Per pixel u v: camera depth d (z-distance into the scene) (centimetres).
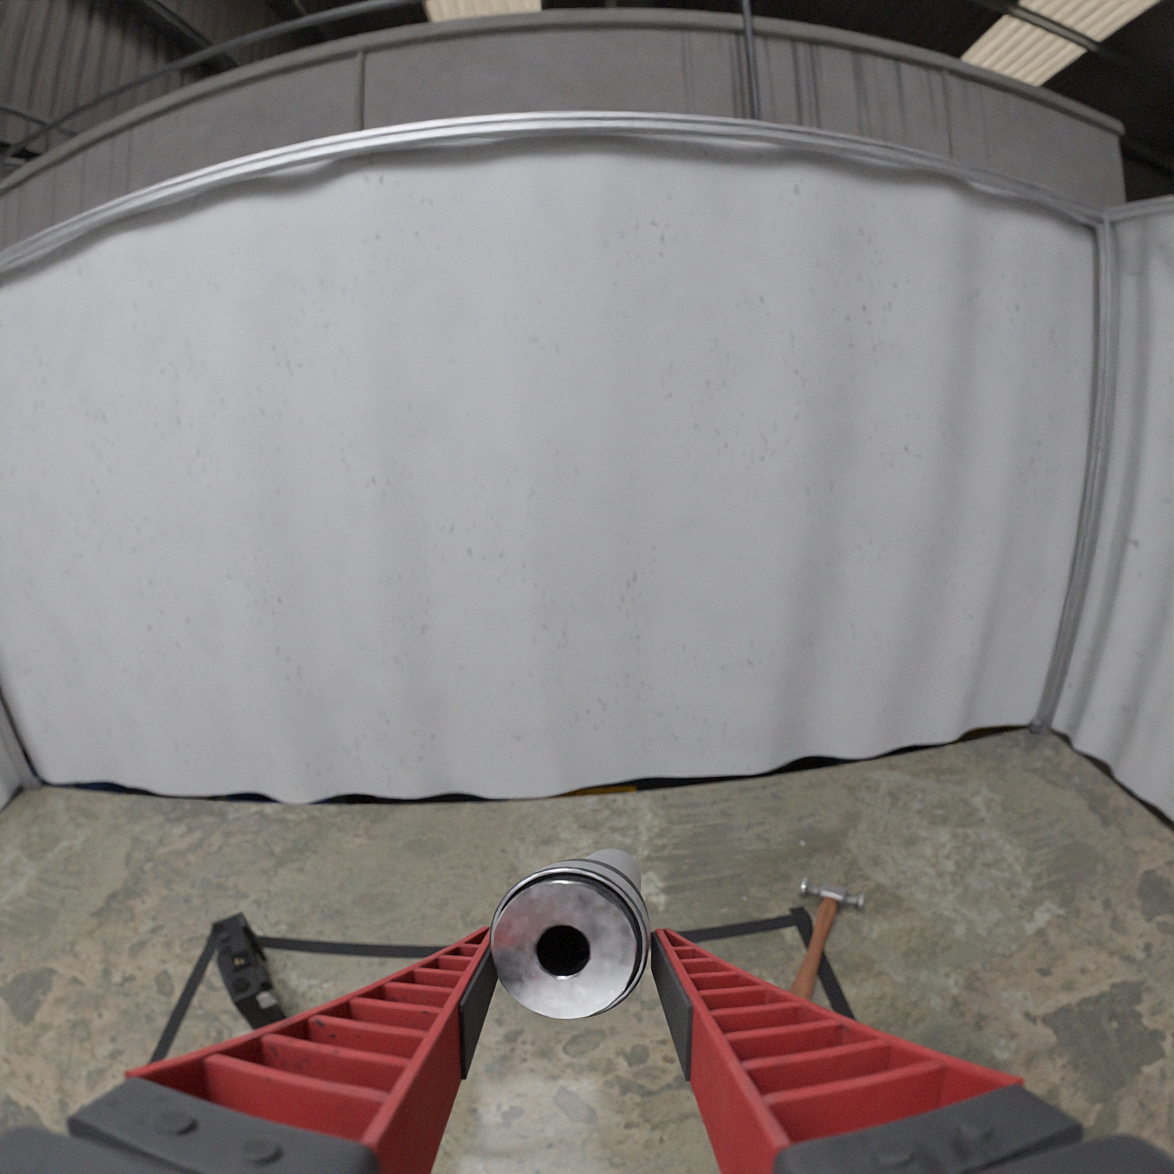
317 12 298.0
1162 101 298.6
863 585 75.5
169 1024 39.5
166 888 57.2
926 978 46.3
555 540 68.4
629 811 76.0
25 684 67.5
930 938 50.9
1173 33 202.7
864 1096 5.3
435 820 74.5
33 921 46.0
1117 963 40.7
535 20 103.1
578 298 59.7
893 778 78.0
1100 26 242.9
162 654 67.9
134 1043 36.1
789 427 66.6
